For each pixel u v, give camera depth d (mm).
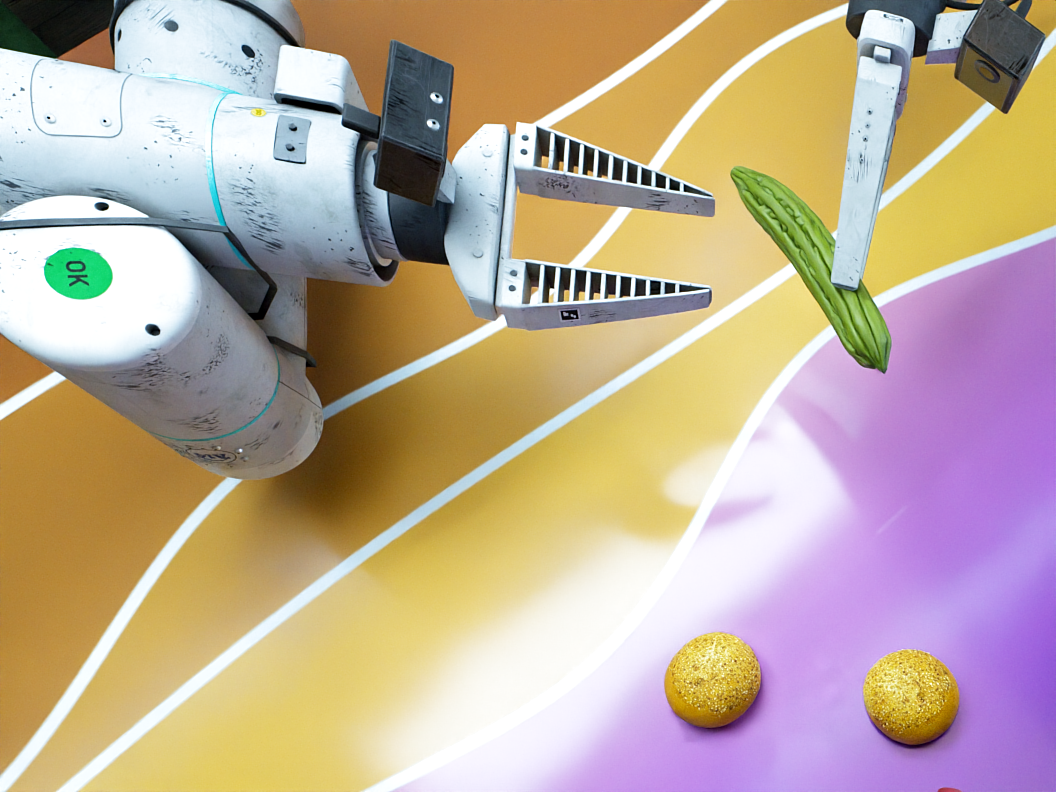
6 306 584
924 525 853
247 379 679
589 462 863
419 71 601
